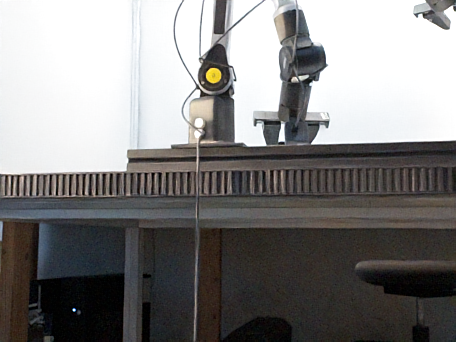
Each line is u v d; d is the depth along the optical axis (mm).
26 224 1666
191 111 1055
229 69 1053
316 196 973
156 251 3104
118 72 1952
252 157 1013
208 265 2568
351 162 968
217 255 2564
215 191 970
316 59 1070
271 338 2418
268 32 1984
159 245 3104
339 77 1914
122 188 1007
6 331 1581
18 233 1627
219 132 1038
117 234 3160
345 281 2886
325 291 2900
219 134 1037
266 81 1967
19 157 1391
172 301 3057
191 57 2035
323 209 968
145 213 1035
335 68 1920
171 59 2051
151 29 2080
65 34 1614
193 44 2039
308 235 2947
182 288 3053
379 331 2827
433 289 2014
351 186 926
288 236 2967
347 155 978
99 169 1802
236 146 1015
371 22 1911
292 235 2964
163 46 2063
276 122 1175
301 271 2935
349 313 2865
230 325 2980
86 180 1023
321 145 982
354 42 1916
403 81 1868
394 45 1887
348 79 1907
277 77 1960
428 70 1855
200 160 1033
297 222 1838
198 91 2016
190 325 3023
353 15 1926
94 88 1779
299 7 1082
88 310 2618
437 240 2817
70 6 1644
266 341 2360
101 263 3161
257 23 1996
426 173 901
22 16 1414
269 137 1196
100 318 2667
